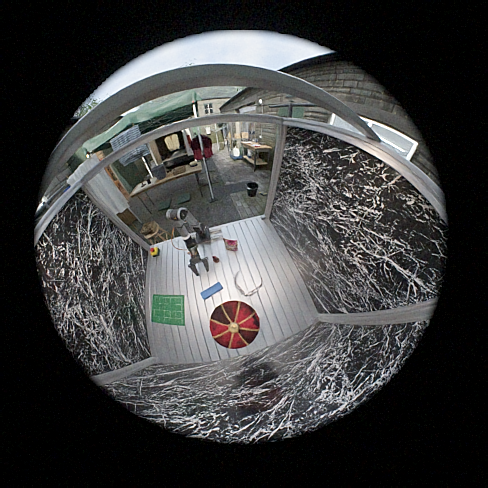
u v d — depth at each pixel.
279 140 0.469
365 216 0.235
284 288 0.680
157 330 0.490
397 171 0.085
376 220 0.198
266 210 0.974
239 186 2.709
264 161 3.206
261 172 3.247
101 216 0.378
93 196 0.291
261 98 1.854
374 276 0.217
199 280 0.725
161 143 3.570
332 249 0.417
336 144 0.237
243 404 0.103
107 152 1.526
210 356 0.439
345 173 0.259
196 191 2.671
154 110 0.670
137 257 0.685
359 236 0.273
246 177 3.021
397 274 0.132
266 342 0.485
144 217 2.217
